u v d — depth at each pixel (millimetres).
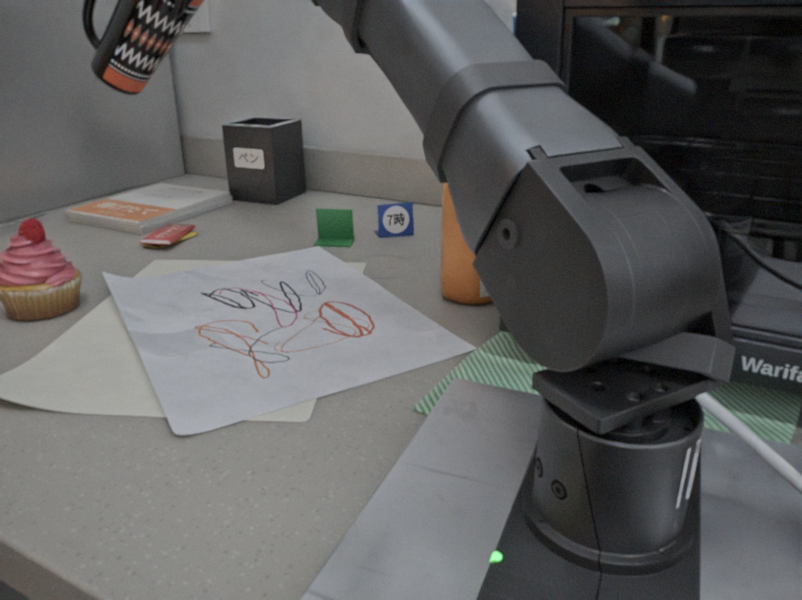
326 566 267
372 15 318
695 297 236
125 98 919
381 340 493
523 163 240
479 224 265
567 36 372
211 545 302
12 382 431
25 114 799
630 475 235
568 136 252
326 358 467
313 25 858
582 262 222
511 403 379
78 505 328
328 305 553
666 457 233
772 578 258
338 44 850
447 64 277
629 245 221
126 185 947
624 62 582
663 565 248
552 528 263
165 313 541
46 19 800
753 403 406
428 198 847
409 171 847
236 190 876
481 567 266
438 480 316
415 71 293
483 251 272
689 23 603
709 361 243
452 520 291
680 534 259
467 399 384
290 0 862
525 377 439
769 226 373
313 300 563
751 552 271
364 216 806
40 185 833
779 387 377
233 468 355
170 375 442
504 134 249
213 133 1008
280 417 399
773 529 283
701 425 242
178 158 1021
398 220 725
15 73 780
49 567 292
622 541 247
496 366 453
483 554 272
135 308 540
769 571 261
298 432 385
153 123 968
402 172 853
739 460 327
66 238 738
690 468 244
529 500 279
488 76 266
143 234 749
